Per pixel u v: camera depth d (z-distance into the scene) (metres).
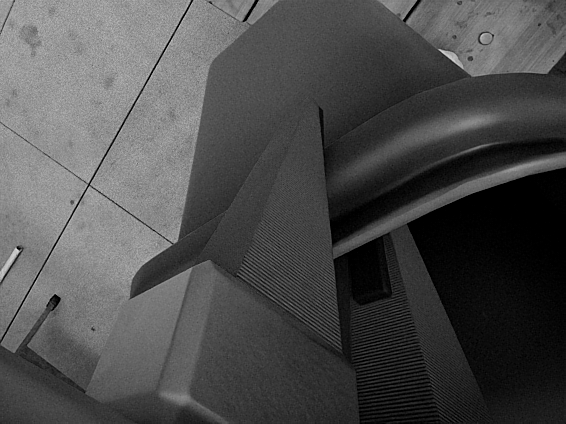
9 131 1.491
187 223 0.110
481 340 0.181
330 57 0.110
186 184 1.372
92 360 1.587
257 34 0.171
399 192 0.058
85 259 1.514
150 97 1.347
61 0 1.358
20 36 1.414
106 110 1.391
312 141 0.065
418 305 0.054
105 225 1.470
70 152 1.450
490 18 0.421
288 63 0.131
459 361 0.052
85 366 1.600
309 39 0.128
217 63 0.185
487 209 0.206
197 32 1.276
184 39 1.289
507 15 0.418
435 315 0.055
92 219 1.477
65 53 1.388
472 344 0.183
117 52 1.346
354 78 0.094
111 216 1.458
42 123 1.455
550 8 0.408
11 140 1.496
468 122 0.056
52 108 1.435
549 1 0.408
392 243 0.061
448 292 0.201
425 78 0.080
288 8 0.160
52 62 1.404
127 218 1.445
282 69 0.132
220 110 0.146
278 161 0.056
